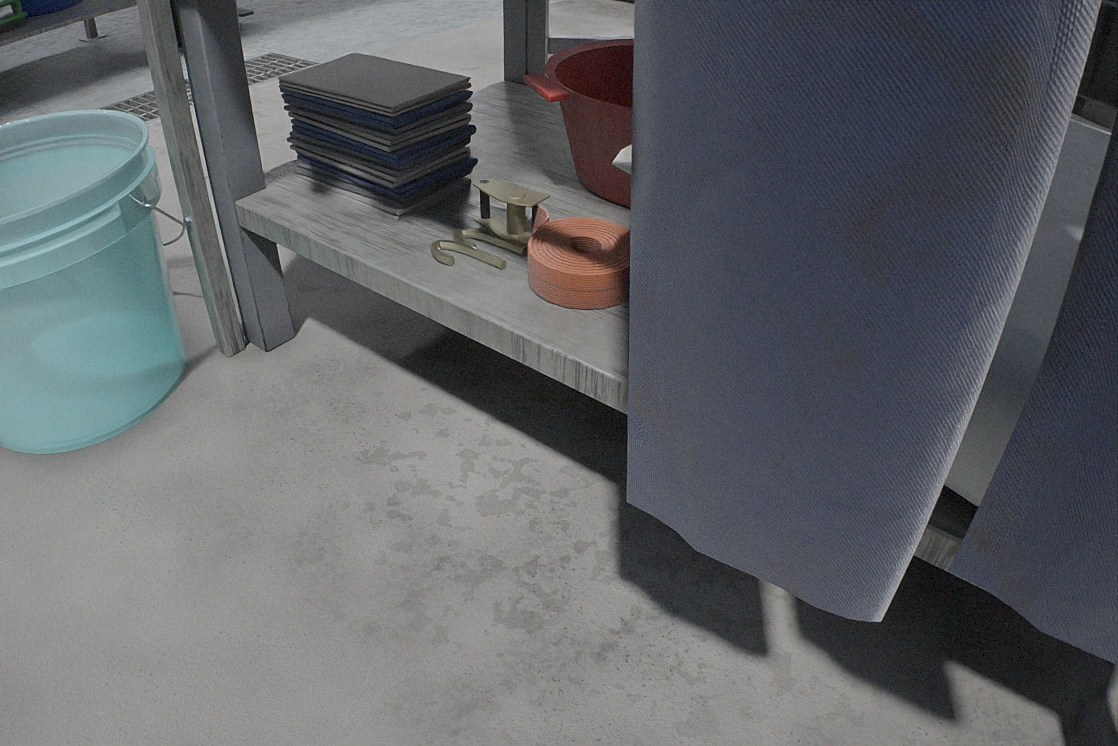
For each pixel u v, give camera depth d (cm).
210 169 81.0
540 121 100.2
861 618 38.2
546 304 65.9
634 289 37.1
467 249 71.5
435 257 70.8
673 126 30.5
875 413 30.9
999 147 23.1
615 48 88.7
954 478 42.8
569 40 158.2
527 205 71.5
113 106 170.1
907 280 27.1
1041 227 47.6
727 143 28.7
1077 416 26.8
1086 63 26.6
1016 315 39.7
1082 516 28.2
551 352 61.2
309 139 80.3
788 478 35.7
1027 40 21.0
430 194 80.1
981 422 38.8
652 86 30.6
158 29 68.9
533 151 92.0
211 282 86.4
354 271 73.0
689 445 39.2
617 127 73.1
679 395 38.1
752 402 34.5
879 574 35.9
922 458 31.2
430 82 75.4
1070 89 21.8
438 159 78.4
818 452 33.8
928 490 32.2
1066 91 21.9
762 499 37.4
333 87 74.8
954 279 26.2
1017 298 41.0
